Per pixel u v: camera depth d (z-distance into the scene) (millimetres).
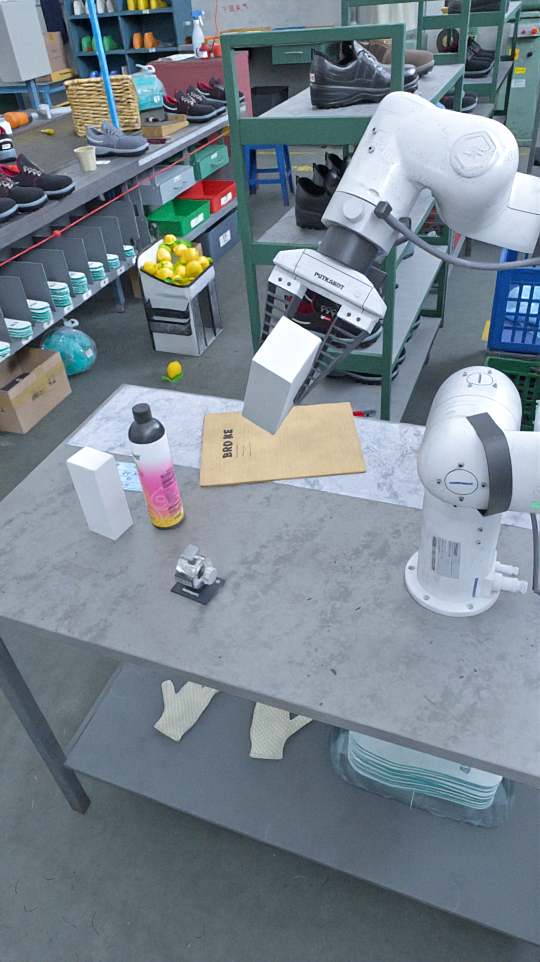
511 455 600
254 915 1250
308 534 977
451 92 2296
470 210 605
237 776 1268
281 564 933
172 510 988
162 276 2849
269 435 1177
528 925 1040
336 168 2041
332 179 1801
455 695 750
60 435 2611
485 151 559
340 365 1891
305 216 1875
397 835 1161
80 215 3113
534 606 840
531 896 1071
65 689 1680
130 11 6104
